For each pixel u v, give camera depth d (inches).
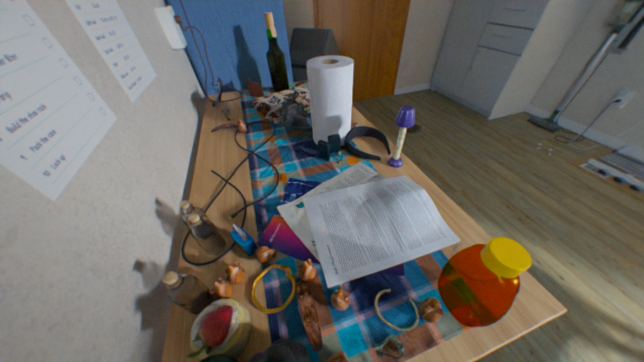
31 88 9.92
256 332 12.83
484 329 12.55
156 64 24.29
